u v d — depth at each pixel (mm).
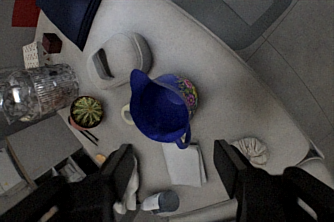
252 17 446
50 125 1379
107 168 63
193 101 204
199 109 290
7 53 729
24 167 878
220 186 318
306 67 603
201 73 274
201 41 263
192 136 312
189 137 249
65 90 385
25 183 926
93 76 294
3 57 713
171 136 205
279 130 234
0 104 205
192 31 266
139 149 392
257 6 427
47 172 1059
